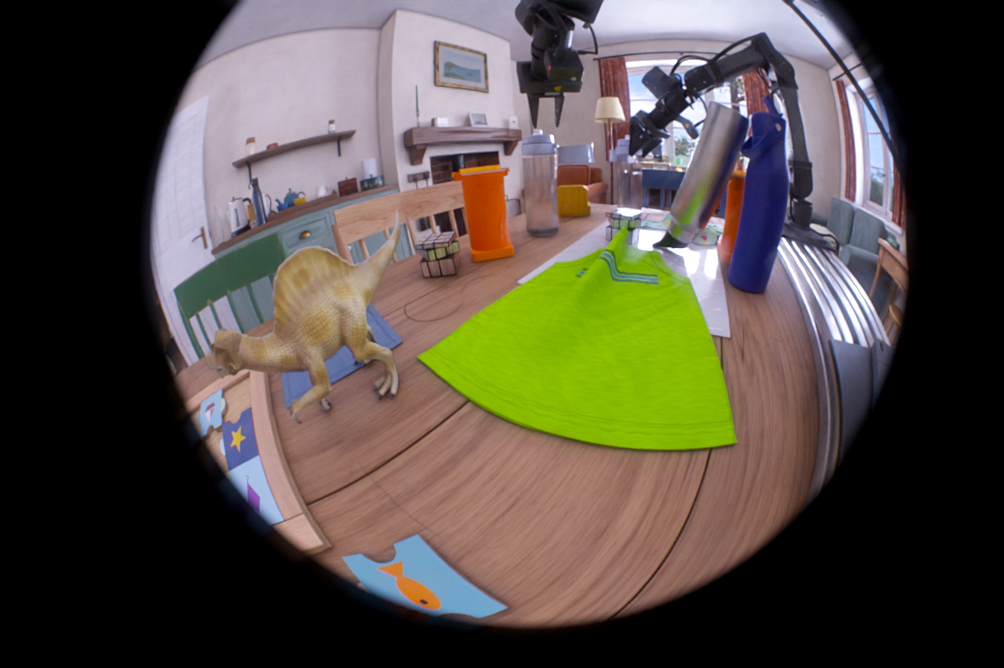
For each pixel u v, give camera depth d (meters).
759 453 0.057
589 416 0.134
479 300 0.296
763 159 0.181
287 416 0.092
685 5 0.951
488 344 0.214
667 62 1.853
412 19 1.166
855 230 0.508
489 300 0.295
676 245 0.362
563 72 0.233
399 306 0.286
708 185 0.276
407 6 1.031
